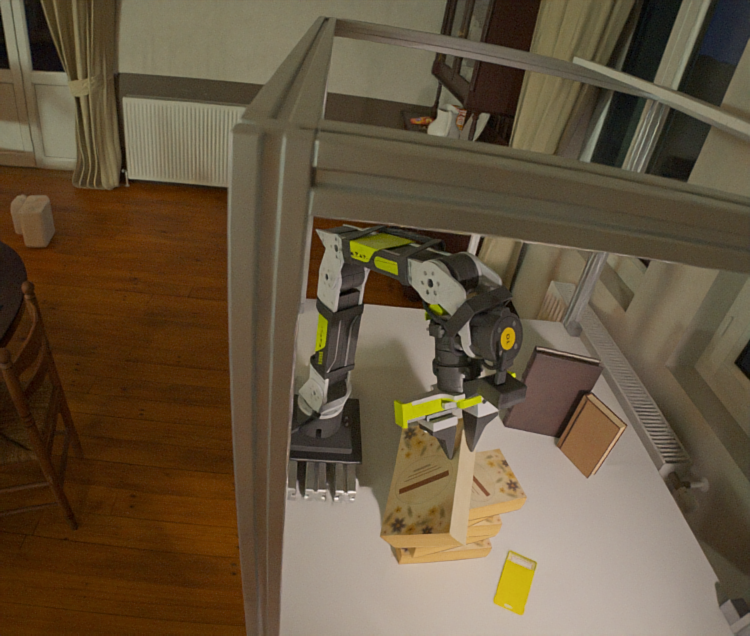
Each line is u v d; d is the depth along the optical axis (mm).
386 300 3260
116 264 3113
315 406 970
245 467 357
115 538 1654
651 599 862
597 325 1850
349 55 3772
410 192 253
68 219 3507
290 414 328
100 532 1659
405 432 761
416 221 253
